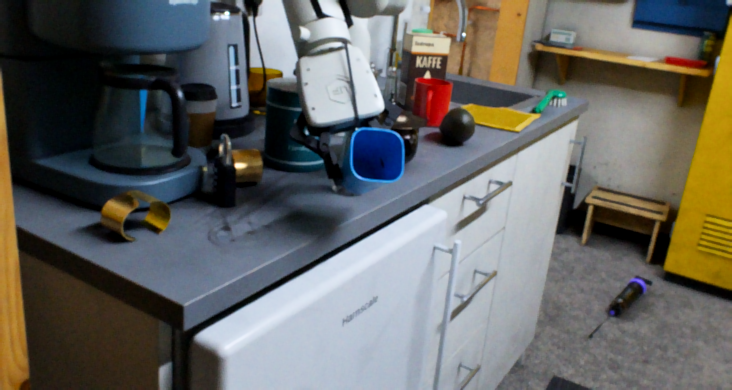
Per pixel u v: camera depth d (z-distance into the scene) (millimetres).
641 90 3130
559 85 3330
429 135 1302
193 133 1014
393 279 949
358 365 921
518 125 1438
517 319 1860
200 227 785
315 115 814
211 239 756
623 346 2327
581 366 2182
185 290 642
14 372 651
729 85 2530
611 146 3265
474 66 3548
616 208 3029
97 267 675
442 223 1058
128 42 740
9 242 611
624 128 3212
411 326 1056
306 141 822
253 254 730
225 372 659
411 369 1106
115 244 721
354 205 902
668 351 2324
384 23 1952
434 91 1336
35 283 757
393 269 940
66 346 754
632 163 3231
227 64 1120
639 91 3135
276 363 734
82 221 769
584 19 3190
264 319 708
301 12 847
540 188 1709
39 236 722
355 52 849
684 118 3059
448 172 1091
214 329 679
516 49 3079
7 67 808
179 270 679
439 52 1460
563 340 2326
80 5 723
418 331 1088
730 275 2689
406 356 1071
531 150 1548
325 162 820
